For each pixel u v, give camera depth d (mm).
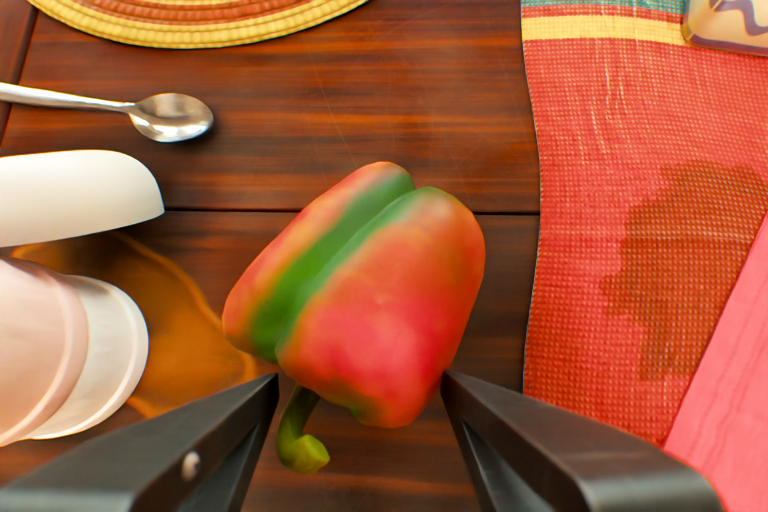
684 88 212
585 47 220
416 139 215
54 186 149
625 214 197
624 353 182
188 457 80
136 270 205
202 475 86
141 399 191
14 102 230
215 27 234
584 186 202
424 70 225
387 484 176
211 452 90
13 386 133
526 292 193
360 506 175
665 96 211
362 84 225
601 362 182
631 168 203
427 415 182
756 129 204
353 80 226
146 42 235
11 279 140
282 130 221
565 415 95
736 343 179
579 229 197
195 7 238
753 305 182
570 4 226
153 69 235
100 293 184
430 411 183
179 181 217
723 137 204
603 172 203
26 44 245
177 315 199
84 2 243
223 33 232
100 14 241
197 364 193
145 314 200
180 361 194
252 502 178
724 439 170
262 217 209
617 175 202
